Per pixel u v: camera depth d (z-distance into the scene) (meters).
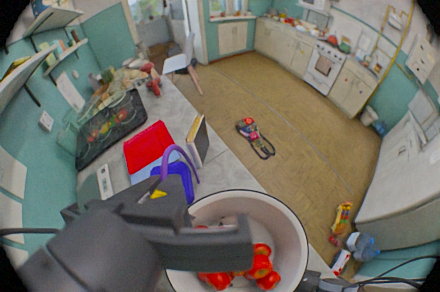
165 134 0.428
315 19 1.368
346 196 1.045
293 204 1.078
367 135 1.435
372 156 1.247
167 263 0.052
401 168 0.528
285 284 0.168
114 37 1.016
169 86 0.581
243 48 2.403
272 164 1.283
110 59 1.196
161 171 0.135
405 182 0.401
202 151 0.353
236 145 1.400
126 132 0.432
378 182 0.829
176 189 0.105
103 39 0.928
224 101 1.734
